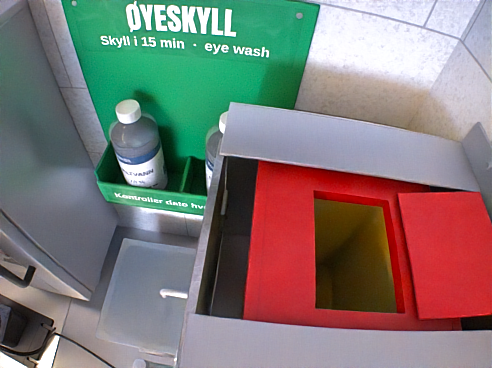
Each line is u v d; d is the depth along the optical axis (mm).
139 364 214
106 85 392
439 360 159
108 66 365
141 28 318
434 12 269
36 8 298
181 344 201
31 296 639
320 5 286
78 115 452
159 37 327
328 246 414
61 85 402
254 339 162
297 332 166
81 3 291
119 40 332
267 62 345
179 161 517
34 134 370
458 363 157
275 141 251
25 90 333
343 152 251
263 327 167
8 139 318
